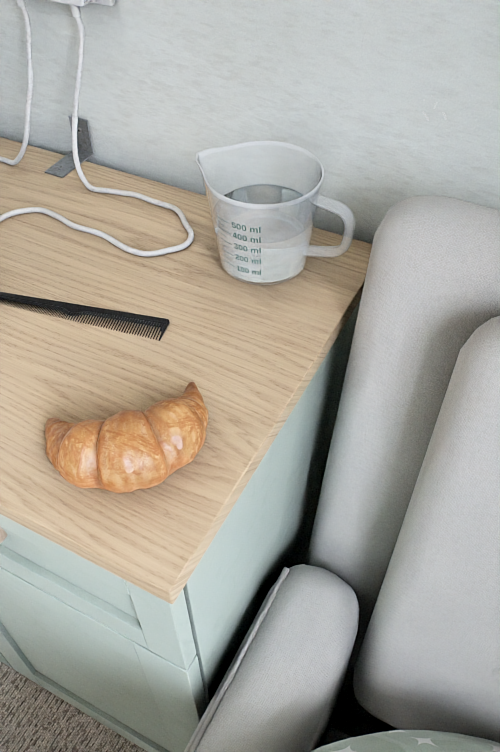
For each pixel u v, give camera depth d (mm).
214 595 590
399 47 585
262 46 645
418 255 530
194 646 597
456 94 590
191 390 552
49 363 605
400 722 729
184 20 666
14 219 755
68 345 620
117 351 614
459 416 503
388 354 586
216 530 508
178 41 685
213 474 523
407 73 597
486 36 546
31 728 1169
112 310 647
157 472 488
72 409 569
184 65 701
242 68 672
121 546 483
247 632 720
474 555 557
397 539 642
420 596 613
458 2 539
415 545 591
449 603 600
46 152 852
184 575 475
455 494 536
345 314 650
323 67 631
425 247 526
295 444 673
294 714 633
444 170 643
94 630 665
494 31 541
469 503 532
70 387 585
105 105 788
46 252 714
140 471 481
